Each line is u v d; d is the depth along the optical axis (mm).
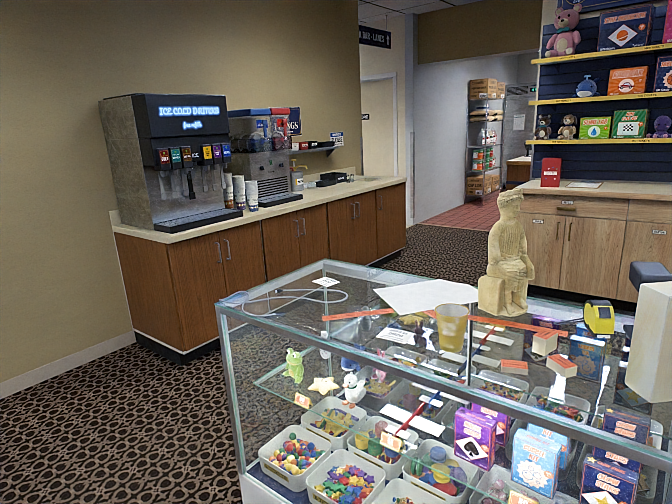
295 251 3457
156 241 2645
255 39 3694
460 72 6839
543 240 3481
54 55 2579
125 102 2574
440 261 4665
